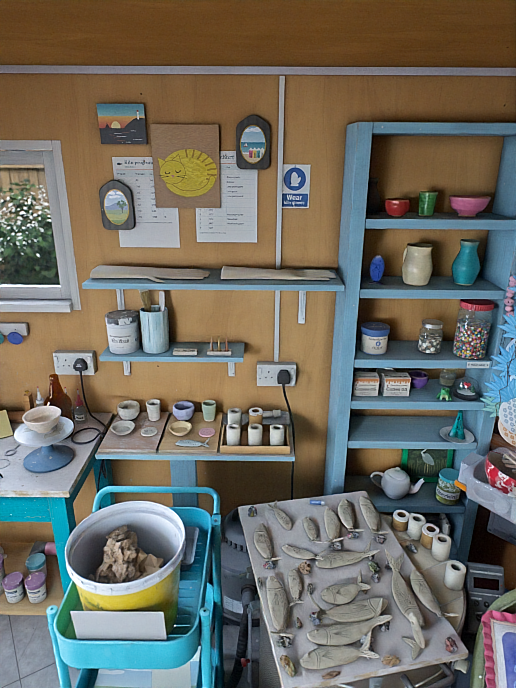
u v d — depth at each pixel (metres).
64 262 1.821
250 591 1.833
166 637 1.214
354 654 1.149
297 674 1.119
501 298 1.614
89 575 1.159
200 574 1.394
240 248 1.766
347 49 1.458
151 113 1.616
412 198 1.701
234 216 1.725
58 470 1.631
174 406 1.907
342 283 1.595
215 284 1.575
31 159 1.698
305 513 1.618
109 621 1.096
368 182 1.608
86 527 1.243
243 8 1.265
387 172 1.672
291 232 1.745
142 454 1.720
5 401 1.989
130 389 1.965
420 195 1.591
